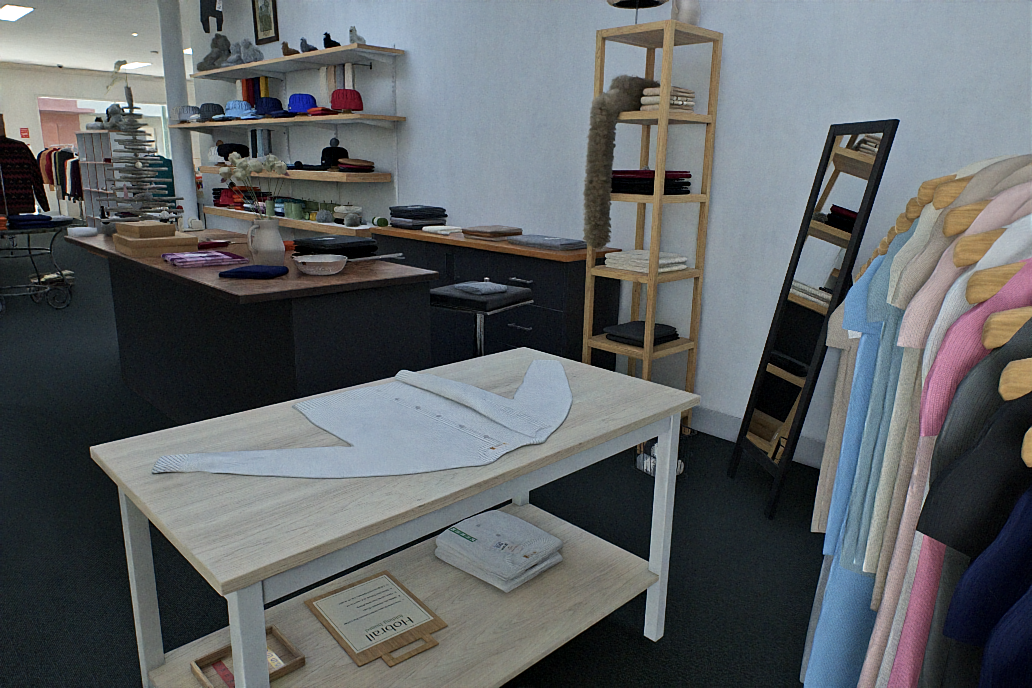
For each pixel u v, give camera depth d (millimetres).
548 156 4204
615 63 3765
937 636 632
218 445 1525
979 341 623
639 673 1946
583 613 1846
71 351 4979
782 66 3138
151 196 3798
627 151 3797
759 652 2039
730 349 3538
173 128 7512
